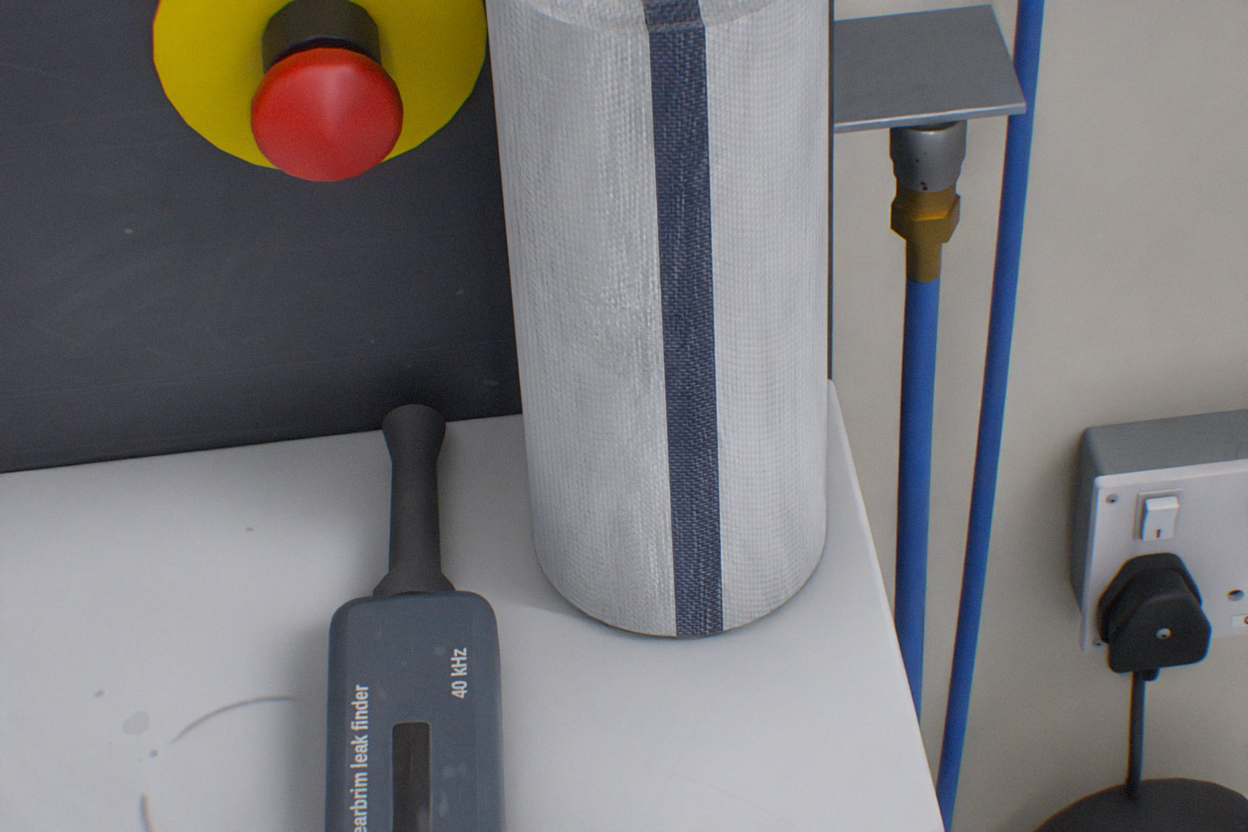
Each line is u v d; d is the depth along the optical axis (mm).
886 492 1523
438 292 889
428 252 878
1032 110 1274
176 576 882
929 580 1572
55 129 831
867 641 852
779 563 846
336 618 834
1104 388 1491
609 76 717
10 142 833
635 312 768
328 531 892
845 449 907
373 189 859
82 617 872
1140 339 1471
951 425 1496
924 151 921
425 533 863
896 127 922
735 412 796
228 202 856
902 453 1025
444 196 864
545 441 824
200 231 862
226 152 844
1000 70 907
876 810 810
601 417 799
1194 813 1605
